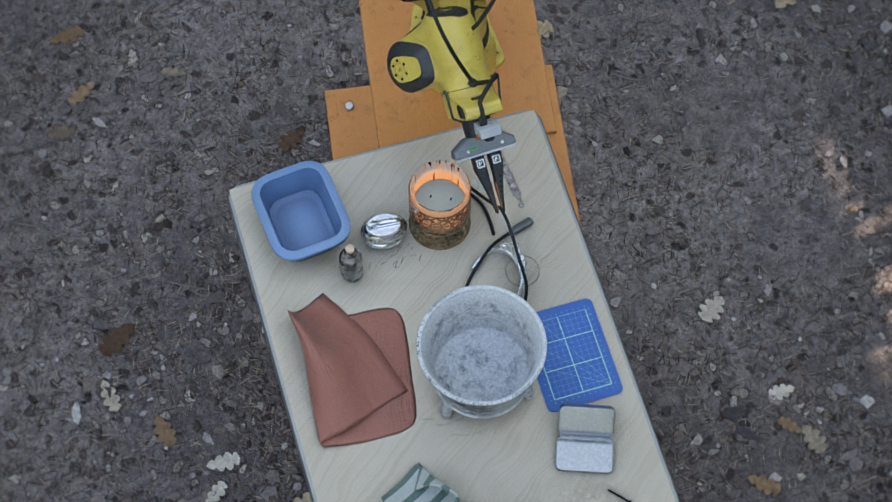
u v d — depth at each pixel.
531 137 3.406
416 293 3.280
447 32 3.127
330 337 3.221
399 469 3.149
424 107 3.657
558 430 3.156
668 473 3.148
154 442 3.903
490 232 3.328
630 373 3.221
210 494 3.854
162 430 3.912
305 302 3.273
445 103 3.176
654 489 3.135
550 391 3.203
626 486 3.137
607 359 3.227
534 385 3.210
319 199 3.346
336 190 3.285
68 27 4.307
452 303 3.116
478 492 3.132
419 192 3.278
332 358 3.179
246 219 3.338
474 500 3.127
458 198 3.273
